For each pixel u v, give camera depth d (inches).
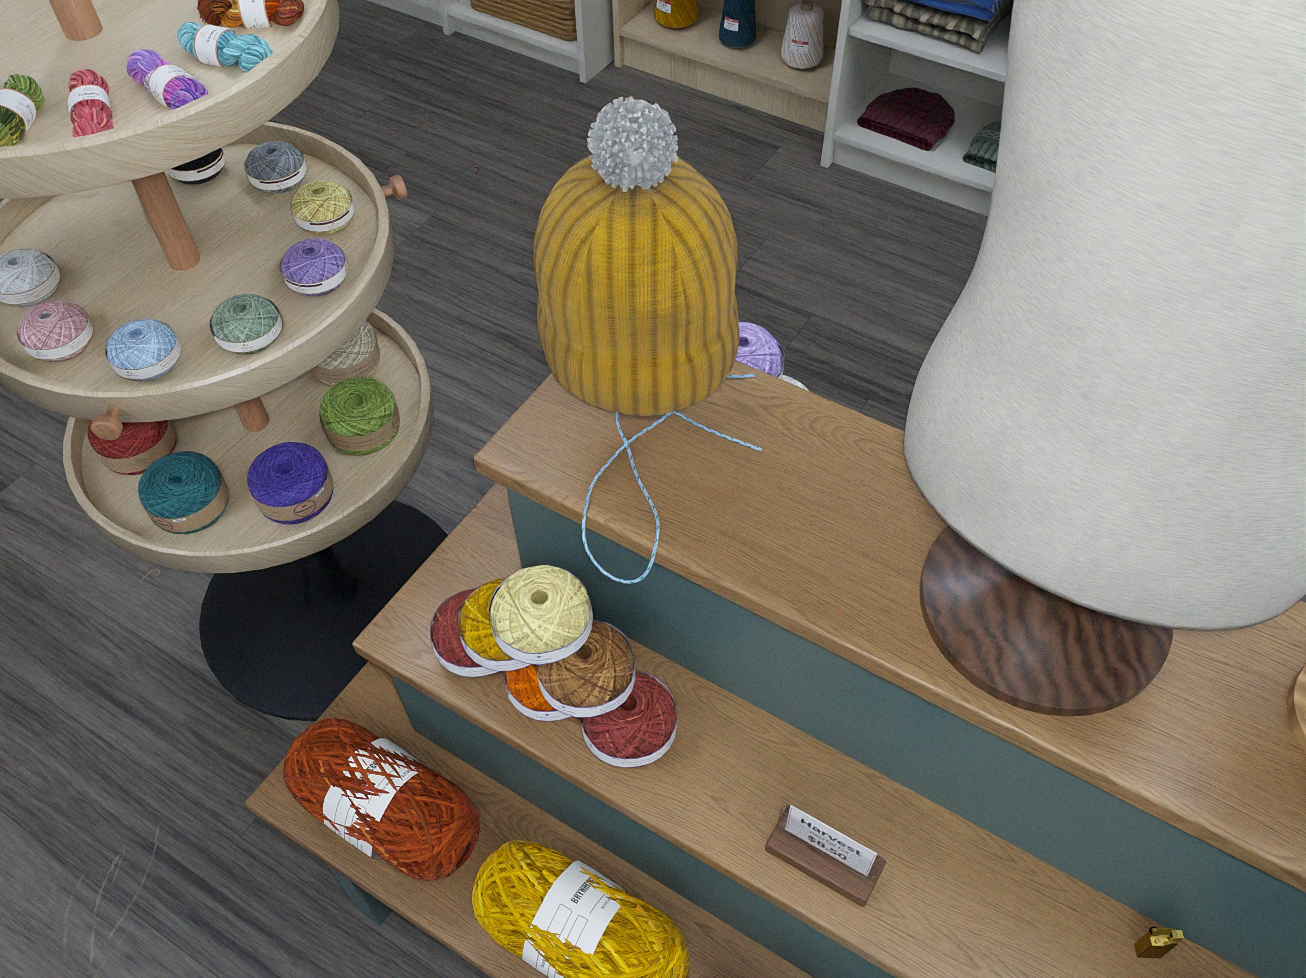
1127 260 24.07
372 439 64.49
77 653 80.86
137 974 67.22
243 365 50.71
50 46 46.52
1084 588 31.42
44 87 44.65
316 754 51.67
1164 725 36.65
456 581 51.59
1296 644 38.48
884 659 38.23
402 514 87.29
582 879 48.48
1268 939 38.52
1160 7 20.00
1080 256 25.00
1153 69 20.83
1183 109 20.90
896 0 101.57
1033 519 30.69
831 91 108.96
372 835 50.12
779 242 108.45
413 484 90.27
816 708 44.64
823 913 42.23
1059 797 39.44
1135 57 20.97
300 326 54.18
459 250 108.04
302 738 52.39
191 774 75.07
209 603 82.44
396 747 53.14
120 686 79.18
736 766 45.90
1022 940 41.58
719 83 122.44
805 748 46.37
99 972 67.30
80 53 46.17
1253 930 38.64
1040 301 26.89
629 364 37.66
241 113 42.93
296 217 57.37
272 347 53.30
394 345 71.14
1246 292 22.91
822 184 114.00
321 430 66.75
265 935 68.57
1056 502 29.83
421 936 68.47
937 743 41.41
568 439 44.44
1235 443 26.23
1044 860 43.20
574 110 122.35
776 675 44.53
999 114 114.60
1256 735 36.41
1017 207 26.20
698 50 120.96
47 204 60.13
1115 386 26.70
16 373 50.50
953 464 32.12
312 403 68.11
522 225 110.30
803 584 40.13
